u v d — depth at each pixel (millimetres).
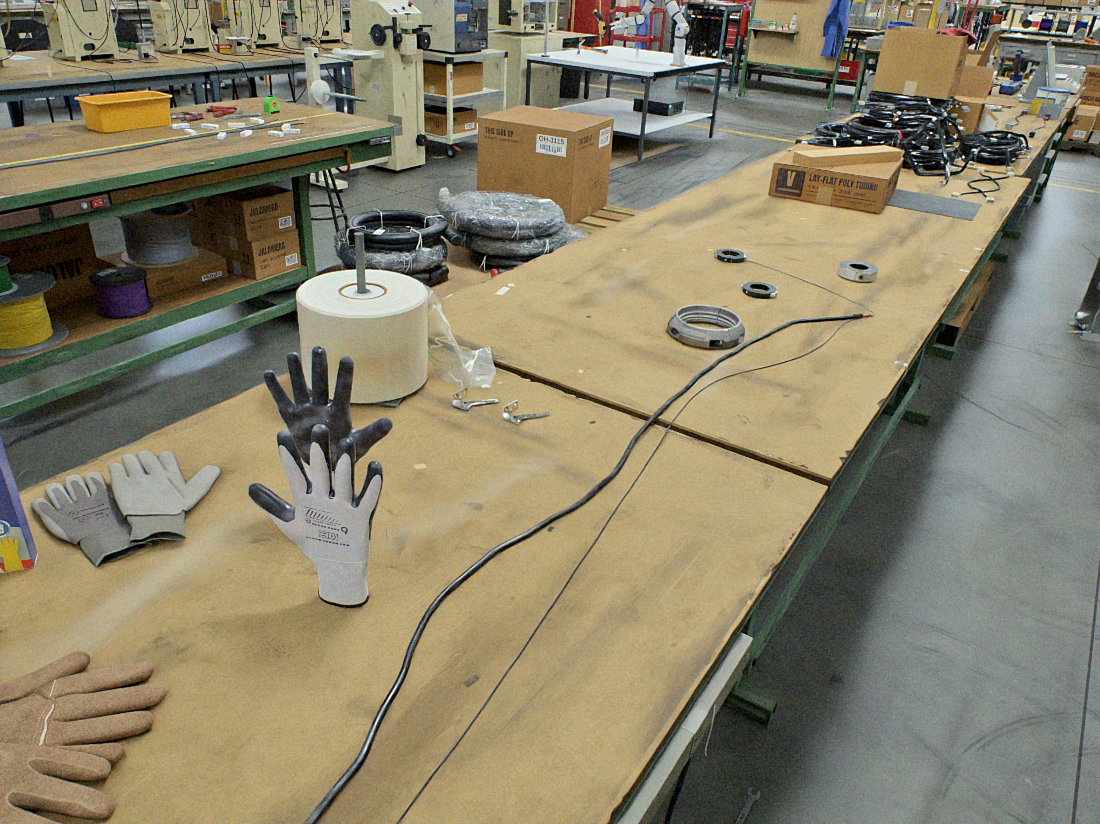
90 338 2921
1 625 964
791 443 1403
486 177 5113
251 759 826
